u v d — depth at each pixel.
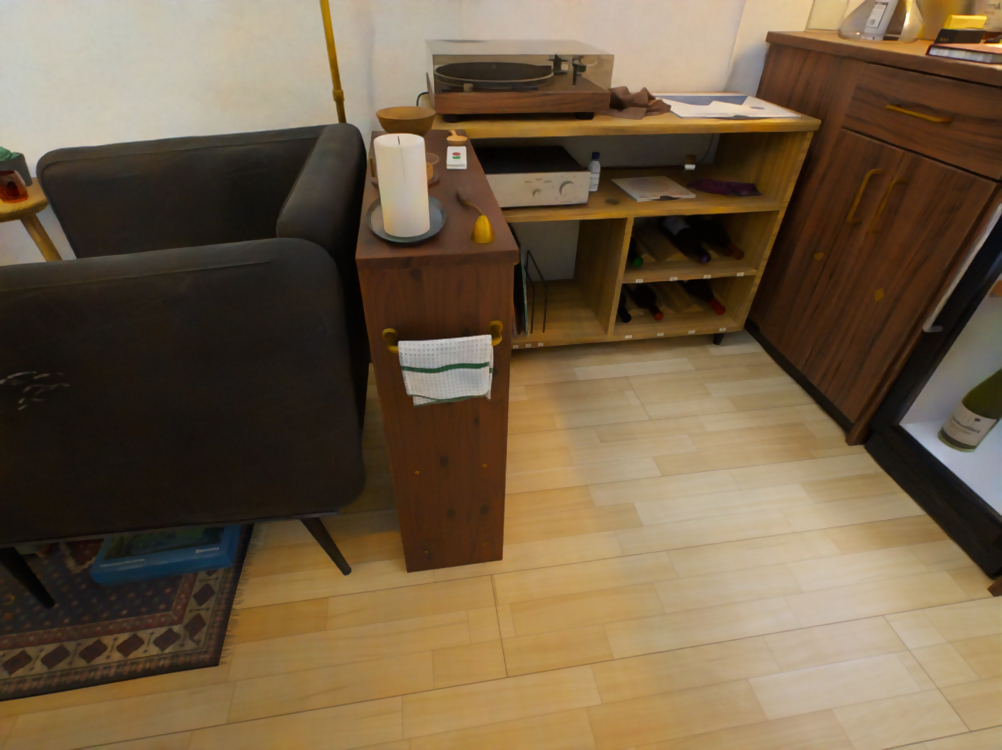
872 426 1.339
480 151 1.501
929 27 1.365
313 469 0.844
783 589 1.077
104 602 1.026
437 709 0.891
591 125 1.243
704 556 1.135
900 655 0.976
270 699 0.899
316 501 0.893
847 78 1.318
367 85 1.495
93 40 1.337
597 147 1.706
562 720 0.881
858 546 1.162
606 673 0.942
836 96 1.356
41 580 1.061
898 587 1.085
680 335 1.700
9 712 0.877
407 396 0.801
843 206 1.337
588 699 0.908
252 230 1.201
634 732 0.869
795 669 0.953
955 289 1.102
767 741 0.862
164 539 1.081
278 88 1.464
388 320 0.714
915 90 1.123
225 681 0.921
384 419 0.822
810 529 1.196
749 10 1.533
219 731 0.860
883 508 1.247
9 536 0.842
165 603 1.027
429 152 1.029
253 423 0.768
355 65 1.460
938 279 1.110
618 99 1.339
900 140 1.167
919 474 1.237
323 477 0.860
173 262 0.624
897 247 1.197
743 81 1.652
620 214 1.406
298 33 1.395
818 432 1.452
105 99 1.416
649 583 1.083
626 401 1.544
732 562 1.125
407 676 0.932
